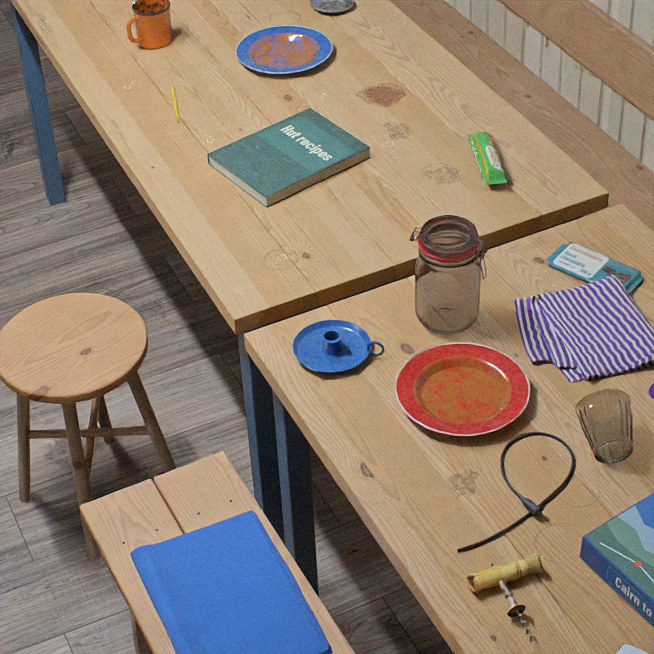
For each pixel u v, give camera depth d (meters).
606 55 3.109
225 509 2.395
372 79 2.890
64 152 4.076
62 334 2.751
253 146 2.669
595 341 2.212
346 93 2.851
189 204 2.572
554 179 2.590
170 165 2.674
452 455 2.059
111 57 3.008
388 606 2.766
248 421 2.566
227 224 2.520
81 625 2.755
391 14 3.106
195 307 3.505
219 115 2.805
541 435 2.086
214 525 2.362
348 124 2.760
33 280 3.615
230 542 2.330
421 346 2.247
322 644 2.160
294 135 2.692
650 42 2.972
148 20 2.976
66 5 3.210
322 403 2.155
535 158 2.645
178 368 3.333
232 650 2.159
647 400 2.130
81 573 2.859
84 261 3.668
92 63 2.992
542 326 2.255
